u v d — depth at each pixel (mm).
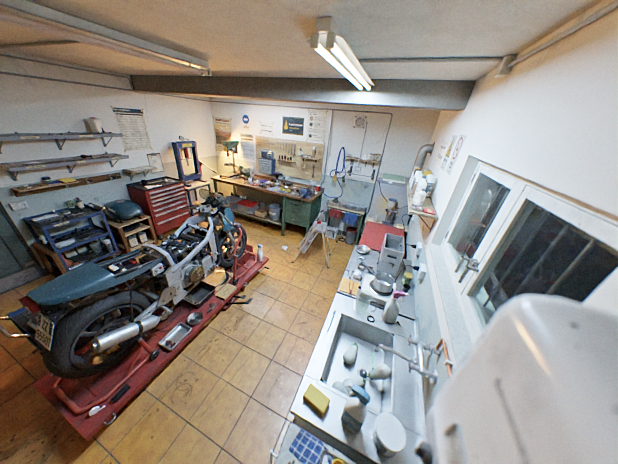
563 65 693
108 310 1507
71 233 2804
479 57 1126
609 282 402
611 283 398
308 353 2100
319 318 2481
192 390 1748
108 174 3065
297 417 983
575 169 542
